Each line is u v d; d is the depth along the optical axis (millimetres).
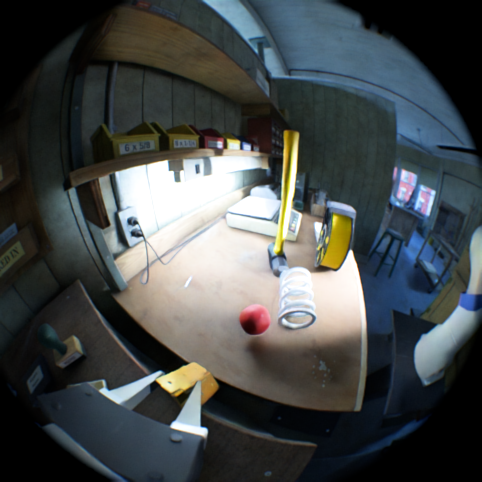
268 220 615
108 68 129
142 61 169
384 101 577
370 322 969
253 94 546
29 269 140
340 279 397
